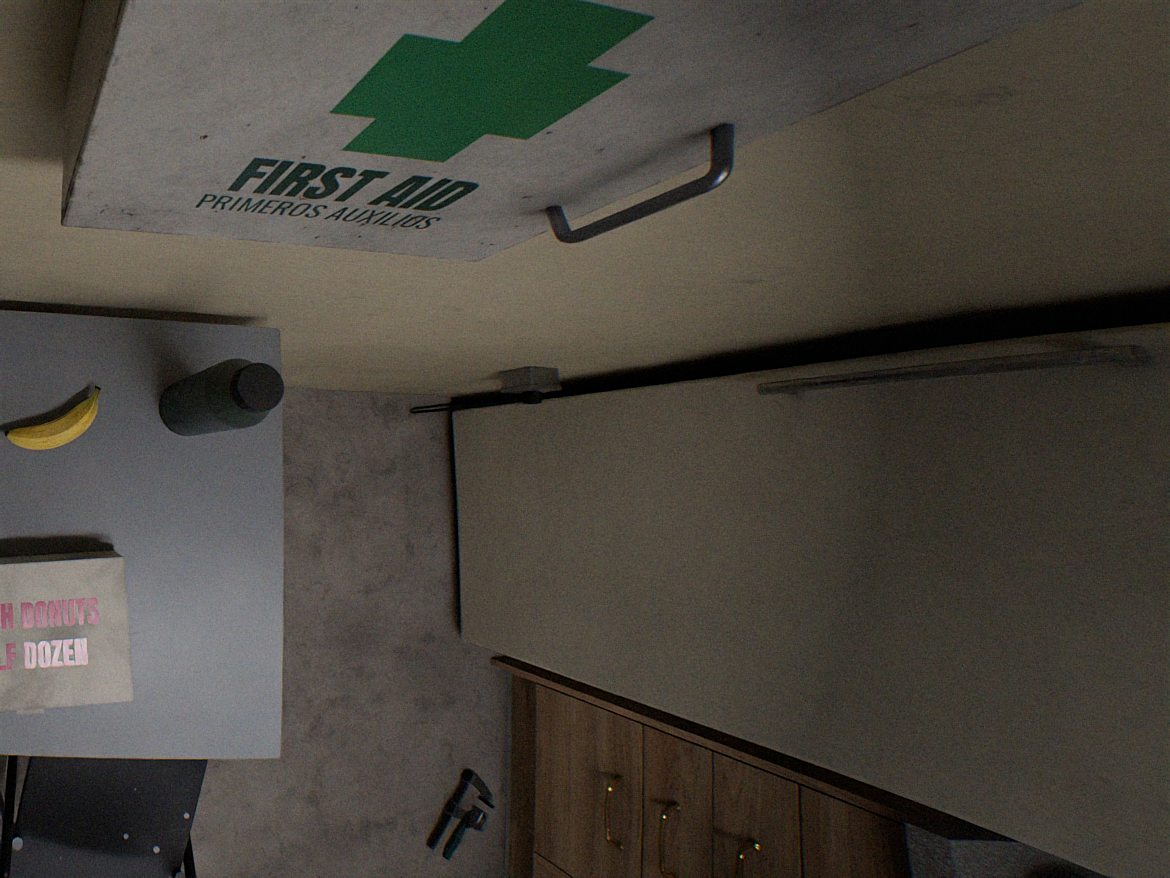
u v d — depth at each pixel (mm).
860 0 147
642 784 1091
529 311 815
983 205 399
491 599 1419
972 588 602
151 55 219
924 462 651
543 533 1285
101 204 350
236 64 220
